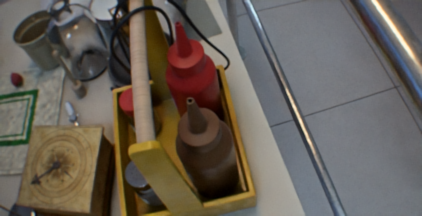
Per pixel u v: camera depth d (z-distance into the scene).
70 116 0.519
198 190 0.451
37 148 0.425
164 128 0.517
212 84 0.426
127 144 0.492
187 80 0.405
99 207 0.427
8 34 0.630
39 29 0.566
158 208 0.456
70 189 0.399
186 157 0.363
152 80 0.501
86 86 0.561
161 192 0.334
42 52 0.529
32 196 0.390
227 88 0.495
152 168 0.283
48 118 0.523
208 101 0.442
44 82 0.560
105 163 0.459
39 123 0.518
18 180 0.470
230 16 1.316
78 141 0.433
